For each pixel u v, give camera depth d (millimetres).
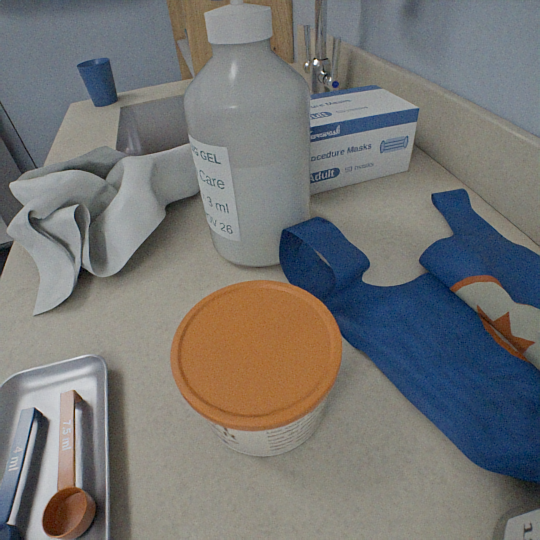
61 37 1567
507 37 371
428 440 246
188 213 463
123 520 219
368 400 272
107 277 387
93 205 424
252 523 216
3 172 1649
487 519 207
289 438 226
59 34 1557
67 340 328
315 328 232
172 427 265
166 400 282
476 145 436
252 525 215
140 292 369
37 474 238
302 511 219
